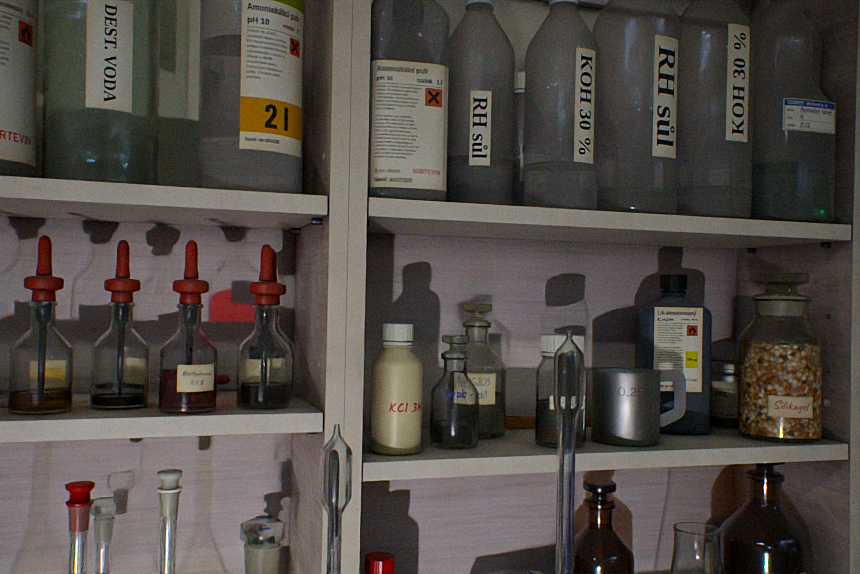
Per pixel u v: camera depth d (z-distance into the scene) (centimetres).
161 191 73.0
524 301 105.4
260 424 75.5
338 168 77.7
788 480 105.2
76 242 89.2
